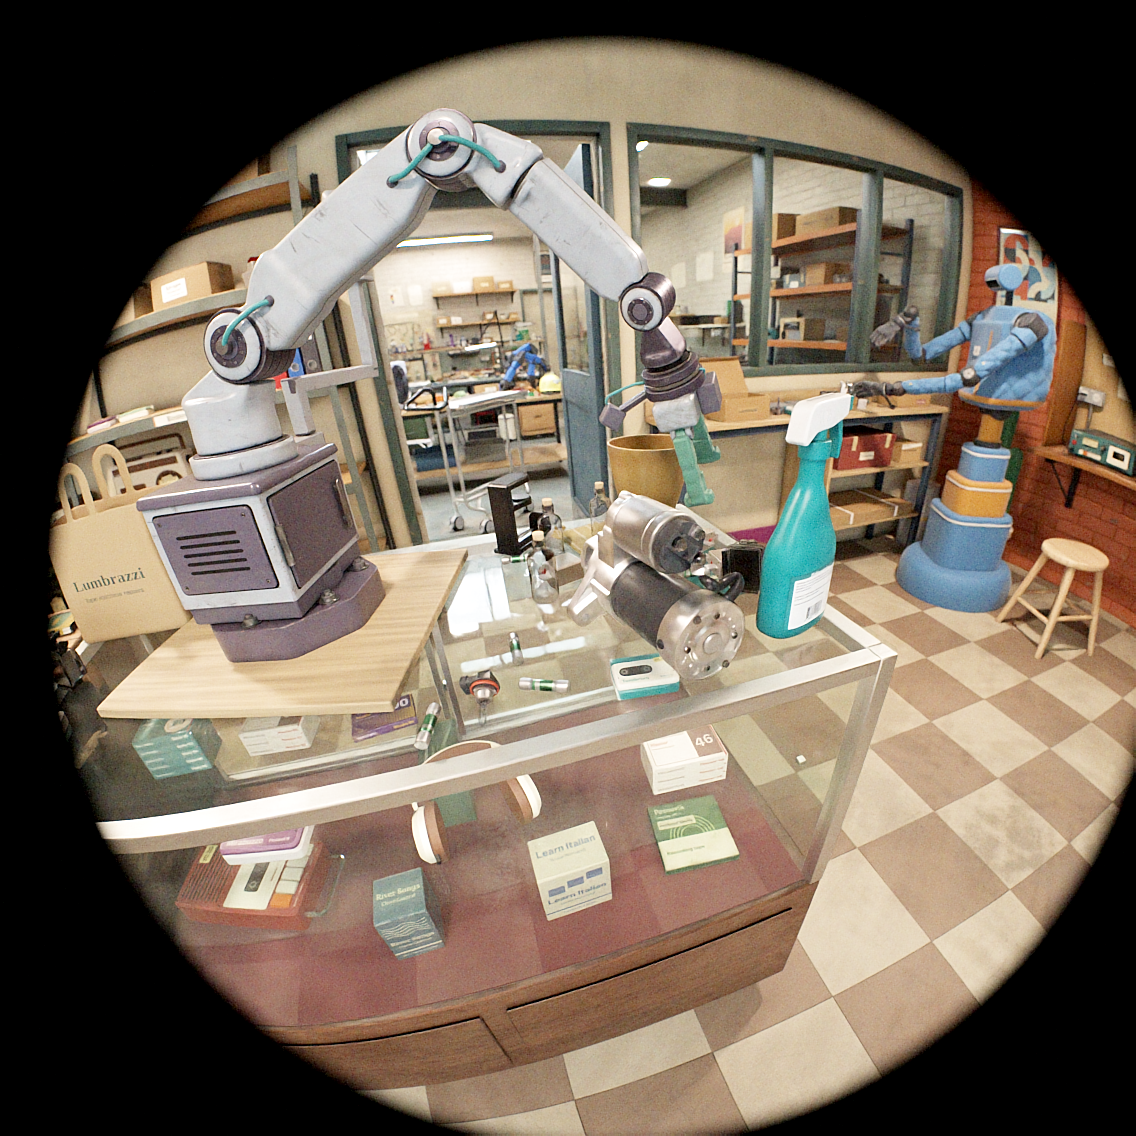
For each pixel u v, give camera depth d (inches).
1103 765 54.17
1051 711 64.67
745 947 31.65
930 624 87.28
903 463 99.92
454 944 27.92
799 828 53.38
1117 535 80.97
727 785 37.74
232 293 53.30
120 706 19.11
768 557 21.03
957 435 114.00
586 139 70.10
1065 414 82.60
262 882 28.91
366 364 35.54
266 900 27.79
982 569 89.43
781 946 34.38
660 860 32.53
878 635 85.41
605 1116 30.86
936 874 46.40
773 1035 35.54
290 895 28.11
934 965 38.36
